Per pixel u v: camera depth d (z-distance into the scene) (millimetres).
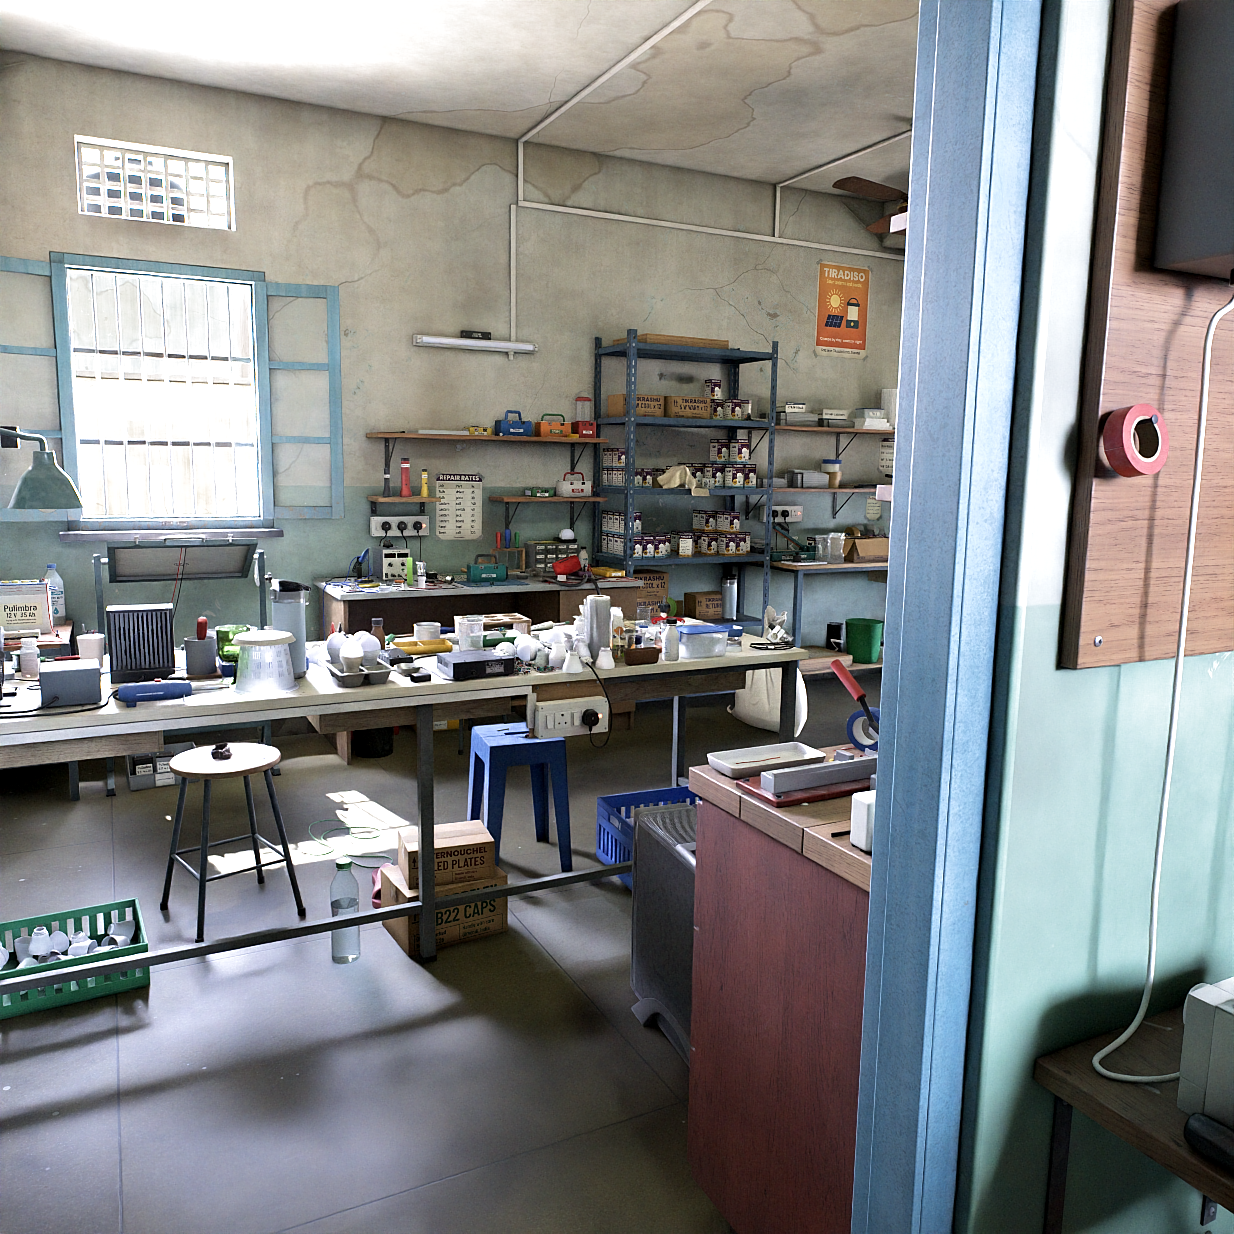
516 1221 1740
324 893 3044
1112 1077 953
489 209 4870
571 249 5092
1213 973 1117
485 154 4824
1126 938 1033
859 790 1531
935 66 865
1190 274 904
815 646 6017
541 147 4946
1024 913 953
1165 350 903
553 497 5000
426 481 4780
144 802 3822
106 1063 2175
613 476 5197
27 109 3966
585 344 5199
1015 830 930
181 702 2288
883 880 998
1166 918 1061
